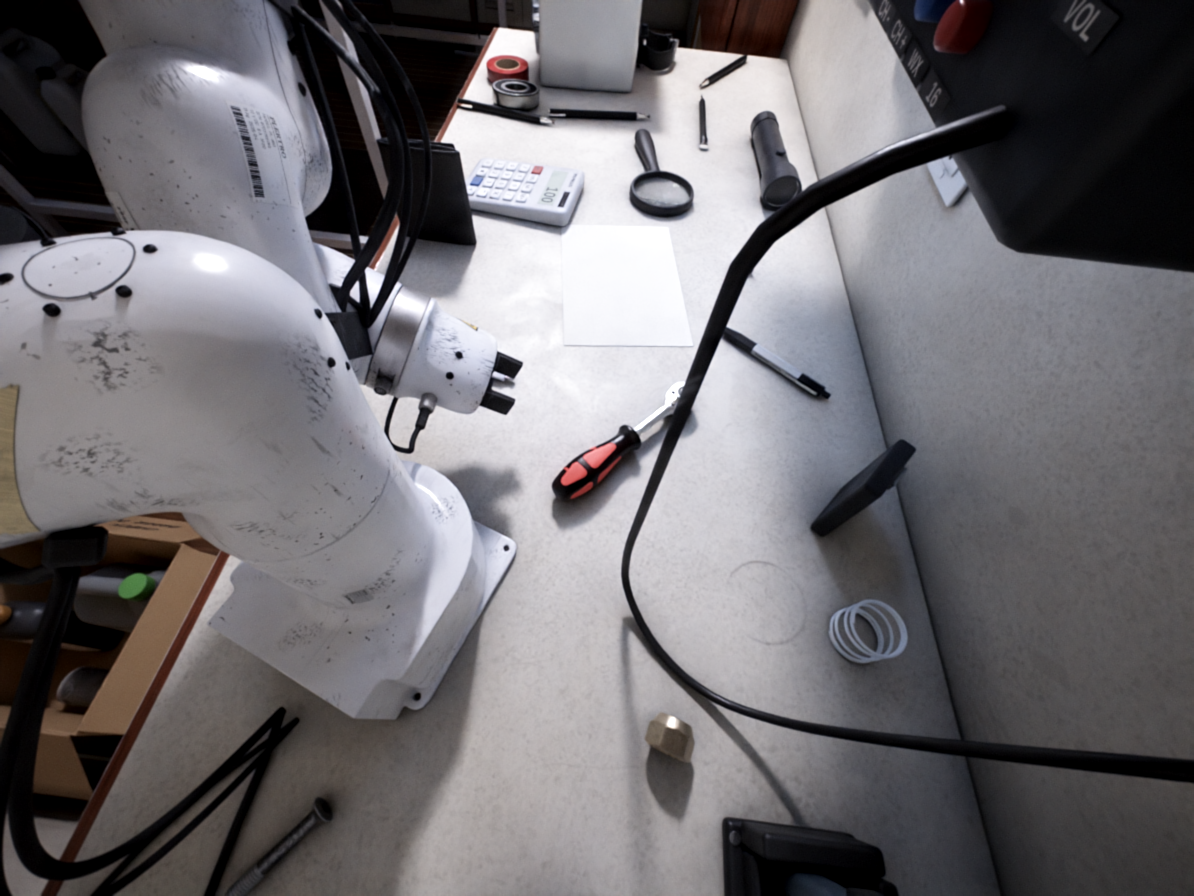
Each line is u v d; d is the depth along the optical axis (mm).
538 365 469
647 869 278
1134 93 70
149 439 118
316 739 302
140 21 199
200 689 313
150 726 301
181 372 116
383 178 1223
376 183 1912
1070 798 252
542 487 401
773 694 328
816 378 478
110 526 866
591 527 384
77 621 922
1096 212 82
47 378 107
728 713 321
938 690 335
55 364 107
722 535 387
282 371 132
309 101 253
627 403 450
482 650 333
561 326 497
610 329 498
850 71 613
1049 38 85
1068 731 257
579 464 383
